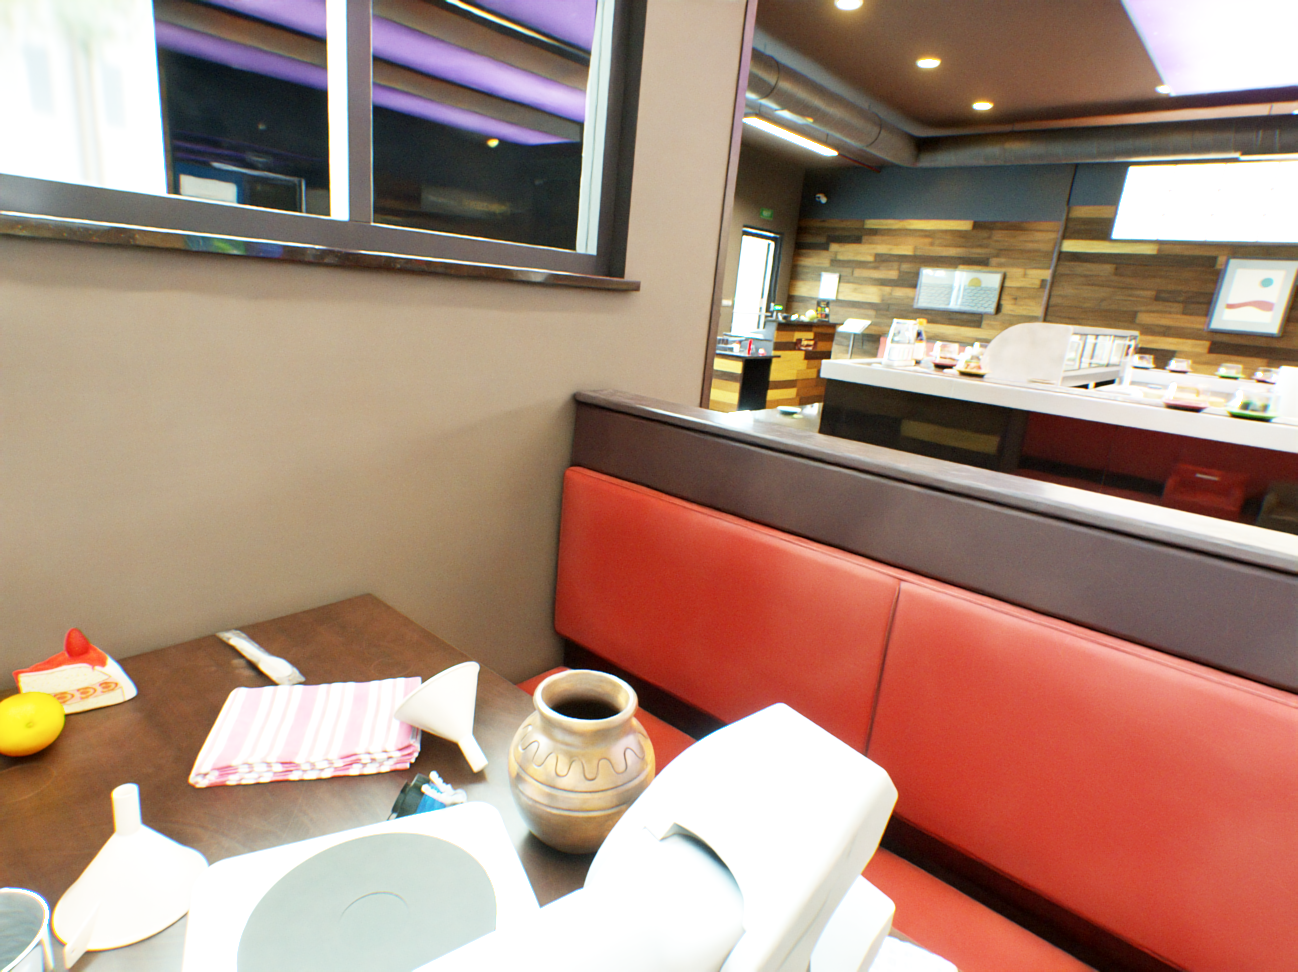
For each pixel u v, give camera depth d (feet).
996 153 21.992
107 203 2.993
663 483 4.578
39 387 2.850
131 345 3.041
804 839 0.892
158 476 3.229
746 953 0.827
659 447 4.560
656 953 0.822
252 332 3.379
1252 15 11.110
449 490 4.417
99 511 3.094
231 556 3.545
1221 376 15.518
